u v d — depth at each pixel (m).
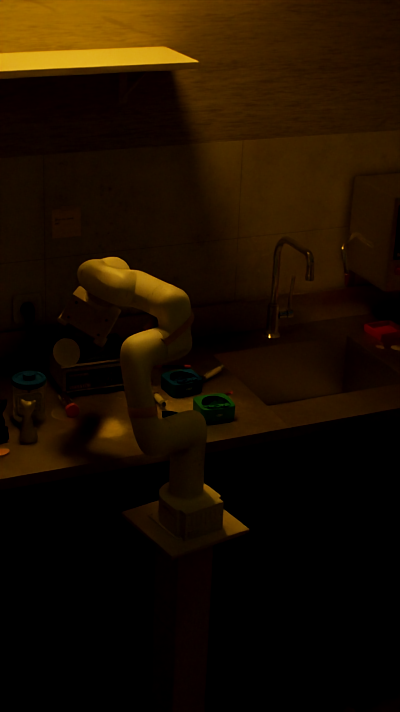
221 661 3.304
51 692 3.095
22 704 3.071
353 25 3.396
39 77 3.076
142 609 3.111
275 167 3.474
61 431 2.988
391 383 3.438
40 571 2.928
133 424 2.566
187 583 2.753
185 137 3.317
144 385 2.524
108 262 2.701
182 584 2.745
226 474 3.050
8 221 3.197
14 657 3.000
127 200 3.319
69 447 2.913
